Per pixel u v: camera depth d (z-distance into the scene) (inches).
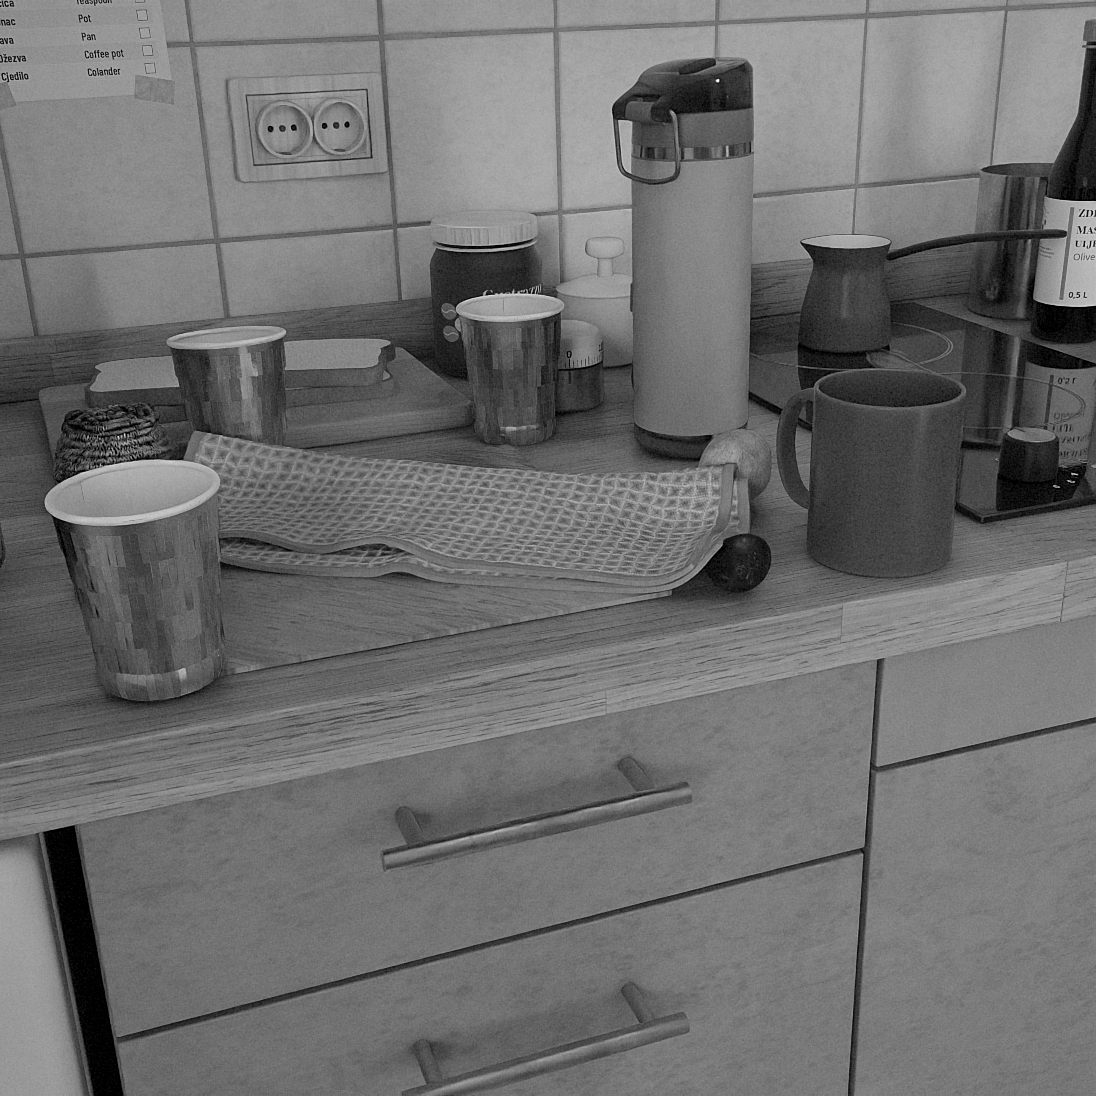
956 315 52.13
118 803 24.73
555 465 37.43
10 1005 25.96
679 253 35.16
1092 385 42.18
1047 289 47.42
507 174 48.02
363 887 29.06
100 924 27.24
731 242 35.26
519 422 38.78
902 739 32.82
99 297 44.86
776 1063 35.27
